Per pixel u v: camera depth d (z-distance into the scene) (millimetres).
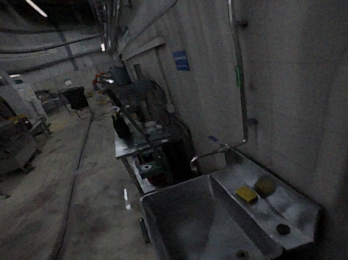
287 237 673
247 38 587
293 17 425
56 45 5203
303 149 571
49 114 9124
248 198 881
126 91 1520
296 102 525
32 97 5977
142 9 1486
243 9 539
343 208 178
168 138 1775
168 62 1486
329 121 442
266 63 567
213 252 898
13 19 8808
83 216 2073
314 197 590
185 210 1216
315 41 400
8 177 3409
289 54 468
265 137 740
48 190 2714
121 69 1487
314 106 469
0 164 3131
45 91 10072
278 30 464
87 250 1618
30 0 7364
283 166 703
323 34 388
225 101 912
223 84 865
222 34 700
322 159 508
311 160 552
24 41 9097
